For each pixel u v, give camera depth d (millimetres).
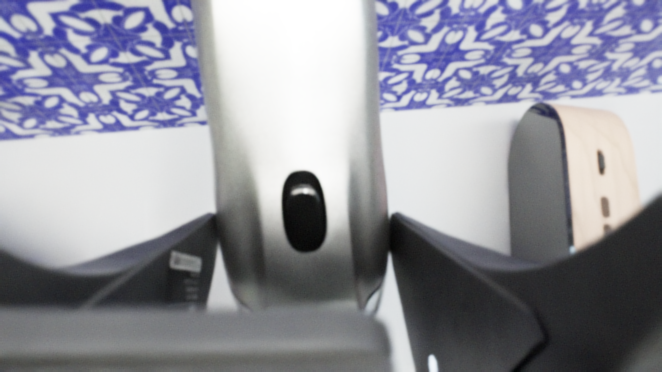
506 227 288
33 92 232
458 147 302
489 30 227
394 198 288
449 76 268
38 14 178
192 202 278
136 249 98
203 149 288
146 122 279
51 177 276
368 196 134
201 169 284
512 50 248
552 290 60
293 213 128
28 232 265
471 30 225
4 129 265
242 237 133
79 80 226
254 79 122
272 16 119
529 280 66
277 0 118
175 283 106
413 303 126
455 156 300
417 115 307
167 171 282
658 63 282
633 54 267
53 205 271
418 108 306
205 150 288
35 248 262
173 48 211
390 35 221
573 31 236
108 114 264
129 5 180
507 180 298
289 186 129
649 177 307
